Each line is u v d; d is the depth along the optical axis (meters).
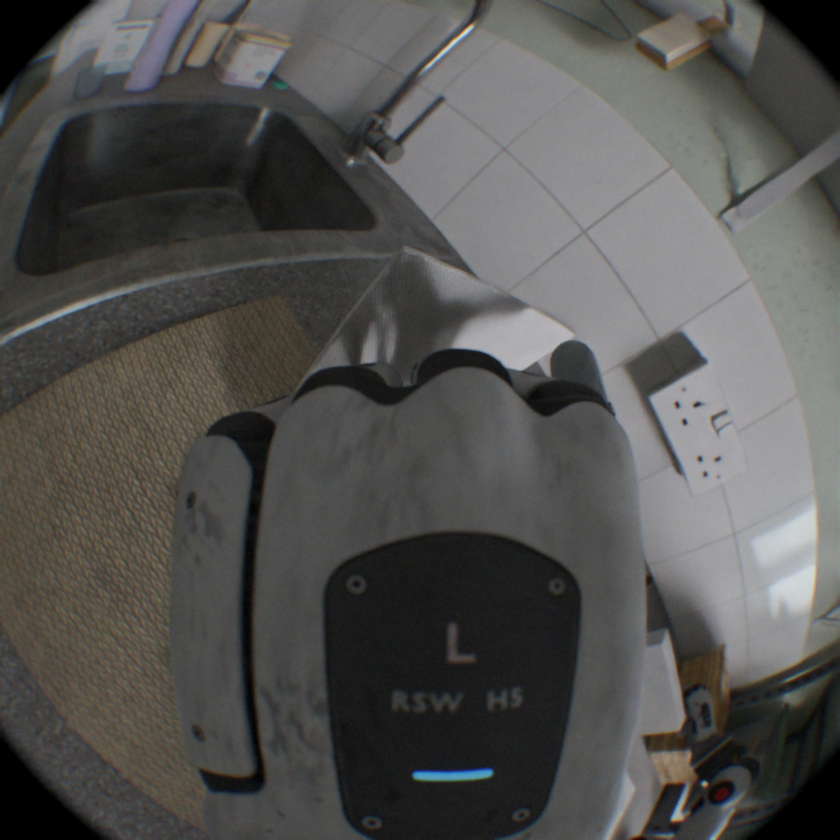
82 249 0.228
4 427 0.058
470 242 0.409
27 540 0.055
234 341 0.168
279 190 0.406
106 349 0.117
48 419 0.081
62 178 0.144
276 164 0.393
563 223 0.332
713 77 0.113
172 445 0.125
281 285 0.212
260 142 0.381
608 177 0.276
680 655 0.400
